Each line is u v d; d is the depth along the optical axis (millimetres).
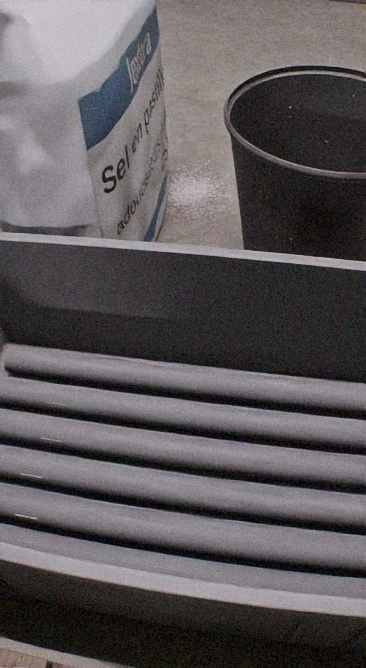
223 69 1301
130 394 709
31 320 764
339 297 626
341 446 662
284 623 470
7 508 618
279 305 654
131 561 566
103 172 643
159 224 913
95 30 565
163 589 400
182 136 1120
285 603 388
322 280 611
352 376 731
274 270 614
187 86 1254
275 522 624
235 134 664
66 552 575
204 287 654
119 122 638
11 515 620
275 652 537
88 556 571
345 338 676
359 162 848
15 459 654
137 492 628
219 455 645
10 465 652
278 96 795
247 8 1560
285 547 570
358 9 1545
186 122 1153
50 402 711
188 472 670
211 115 1166
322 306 642
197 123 1148
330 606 383
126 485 630
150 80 737
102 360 739
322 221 675
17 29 504
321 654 531
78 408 706
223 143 1096
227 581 547
